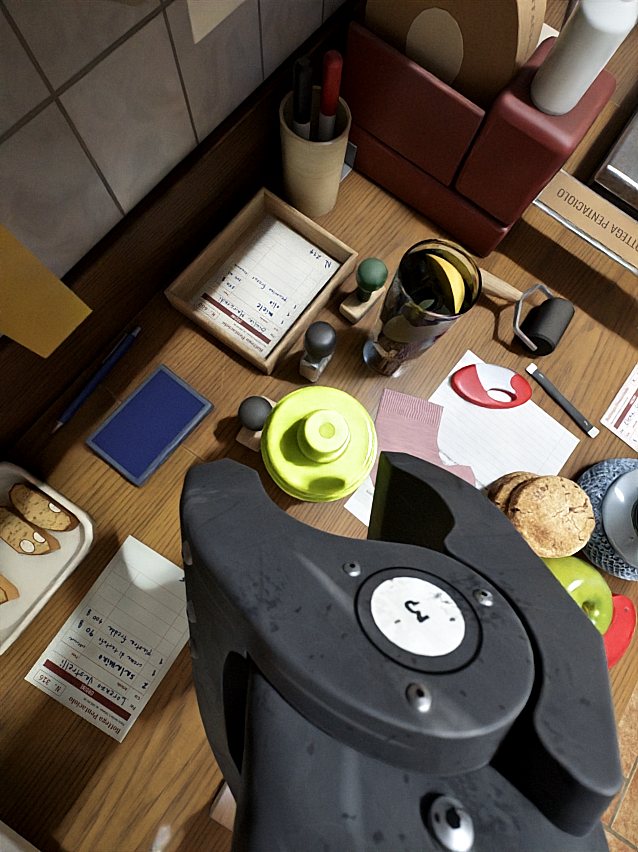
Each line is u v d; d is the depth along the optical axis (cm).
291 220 42.6
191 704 34.2
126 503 36.7
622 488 37.3
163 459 36.8
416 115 37.1
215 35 29.0
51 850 31.2
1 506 33.8
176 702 34.1
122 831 31.9
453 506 10.9
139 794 32.5
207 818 32.7
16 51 19.9
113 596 35.0
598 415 43.9
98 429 36.6
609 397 44.5
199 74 29.9
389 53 34.1
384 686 5.8
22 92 21.1
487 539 9.6
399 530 14.2
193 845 32.3
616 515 36.7
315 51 38.5
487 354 43.8
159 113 29.1
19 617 33.6
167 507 37.0
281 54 36.1
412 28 33.7
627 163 41.6
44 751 32.4
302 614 7.0
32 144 23.1
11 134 21.9
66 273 30.8
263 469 38.7
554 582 8.3
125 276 35.2
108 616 34.7
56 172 25.3
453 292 27.8
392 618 7.0
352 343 42.3
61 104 23.1
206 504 10.3
